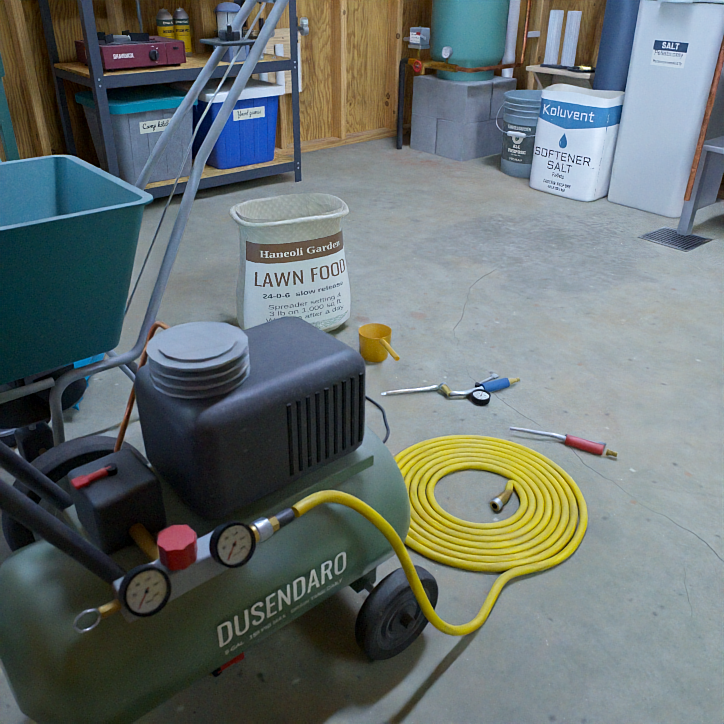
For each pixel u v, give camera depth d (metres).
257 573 0.882
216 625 0.851
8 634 0.783
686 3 2.640
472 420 1.650
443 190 3.280
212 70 1.337
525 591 1.206
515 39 3.819
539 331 2.049
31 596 0.775
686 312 2.172
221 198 3.130
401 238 2.713
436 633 1.129
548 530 1.315
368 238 2.708
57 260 1.066
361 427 0.937
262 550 0.891
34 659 0.760
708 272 2.454
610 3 3.015
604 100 2.928
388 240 2.692
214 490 0.813
